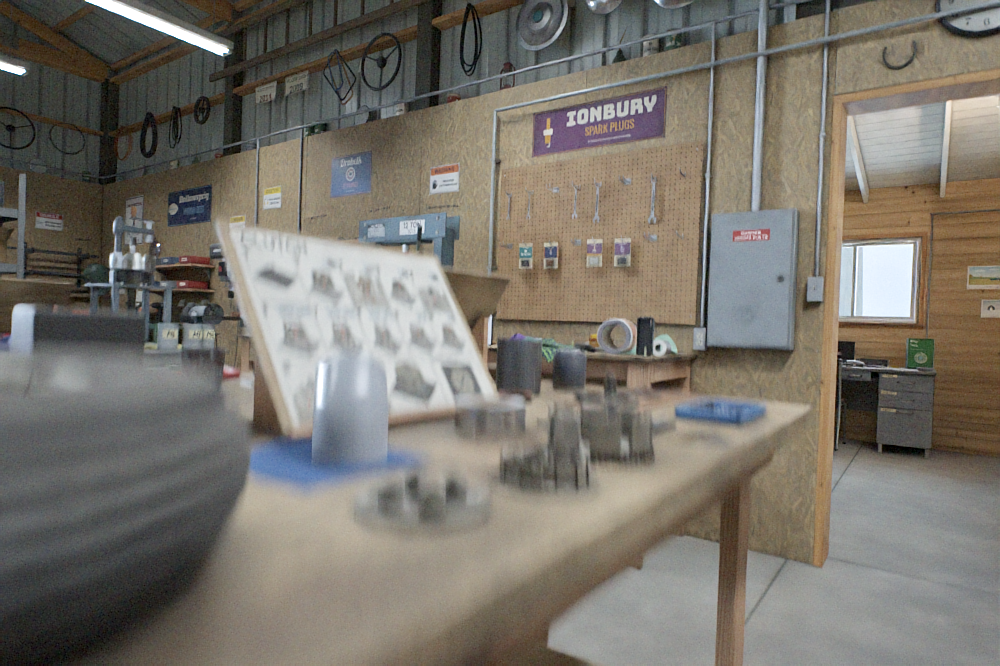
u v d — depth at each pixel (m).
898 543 3.021
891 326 5.890
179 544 0.278
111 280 2.724
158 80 6.474
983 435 5.478
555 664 1.432
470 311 1.565
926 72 2.472
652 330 2.568
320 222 4.683
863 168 5.503
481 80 3.763
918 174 5.560
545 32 3.544
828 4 2.662
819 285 2.647
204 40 4.458
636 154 3.170
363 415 0.617
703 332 2.935
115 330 0.927
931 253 5.697
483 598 0.343
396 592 0.337
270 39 5.315
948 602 2.358
